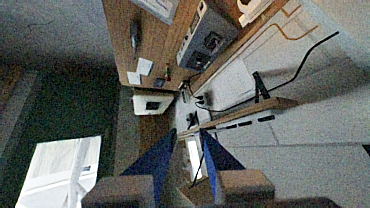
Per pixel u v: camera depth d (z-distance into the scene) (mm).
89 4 837
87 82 1541
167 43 441
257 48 402
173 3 309
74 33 1005
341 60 236
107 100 1586
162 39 419
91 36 1059
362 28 161
